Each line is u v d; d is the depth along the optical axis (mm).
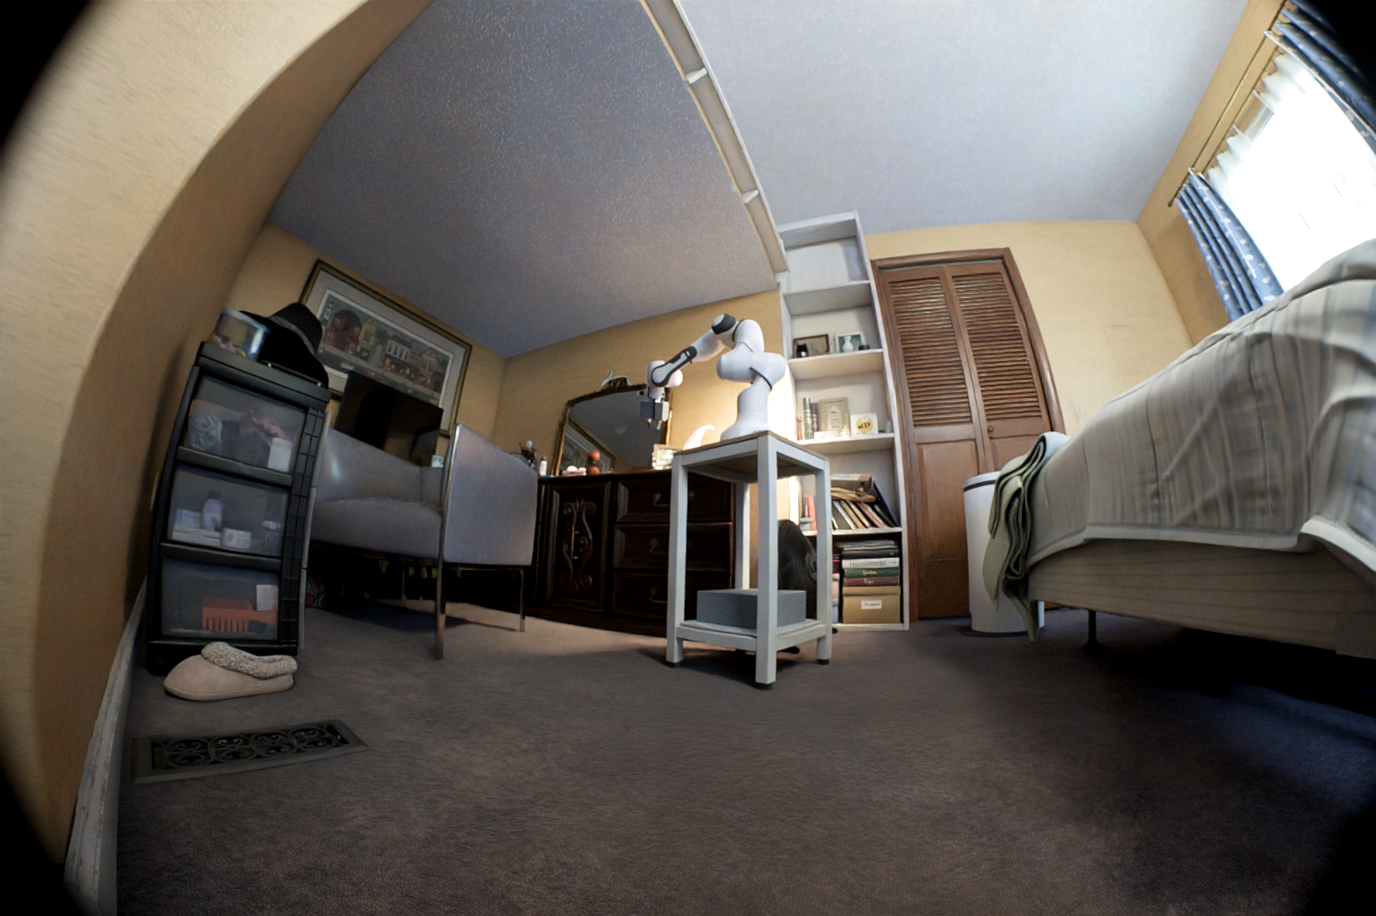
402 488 1482
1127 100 1023
